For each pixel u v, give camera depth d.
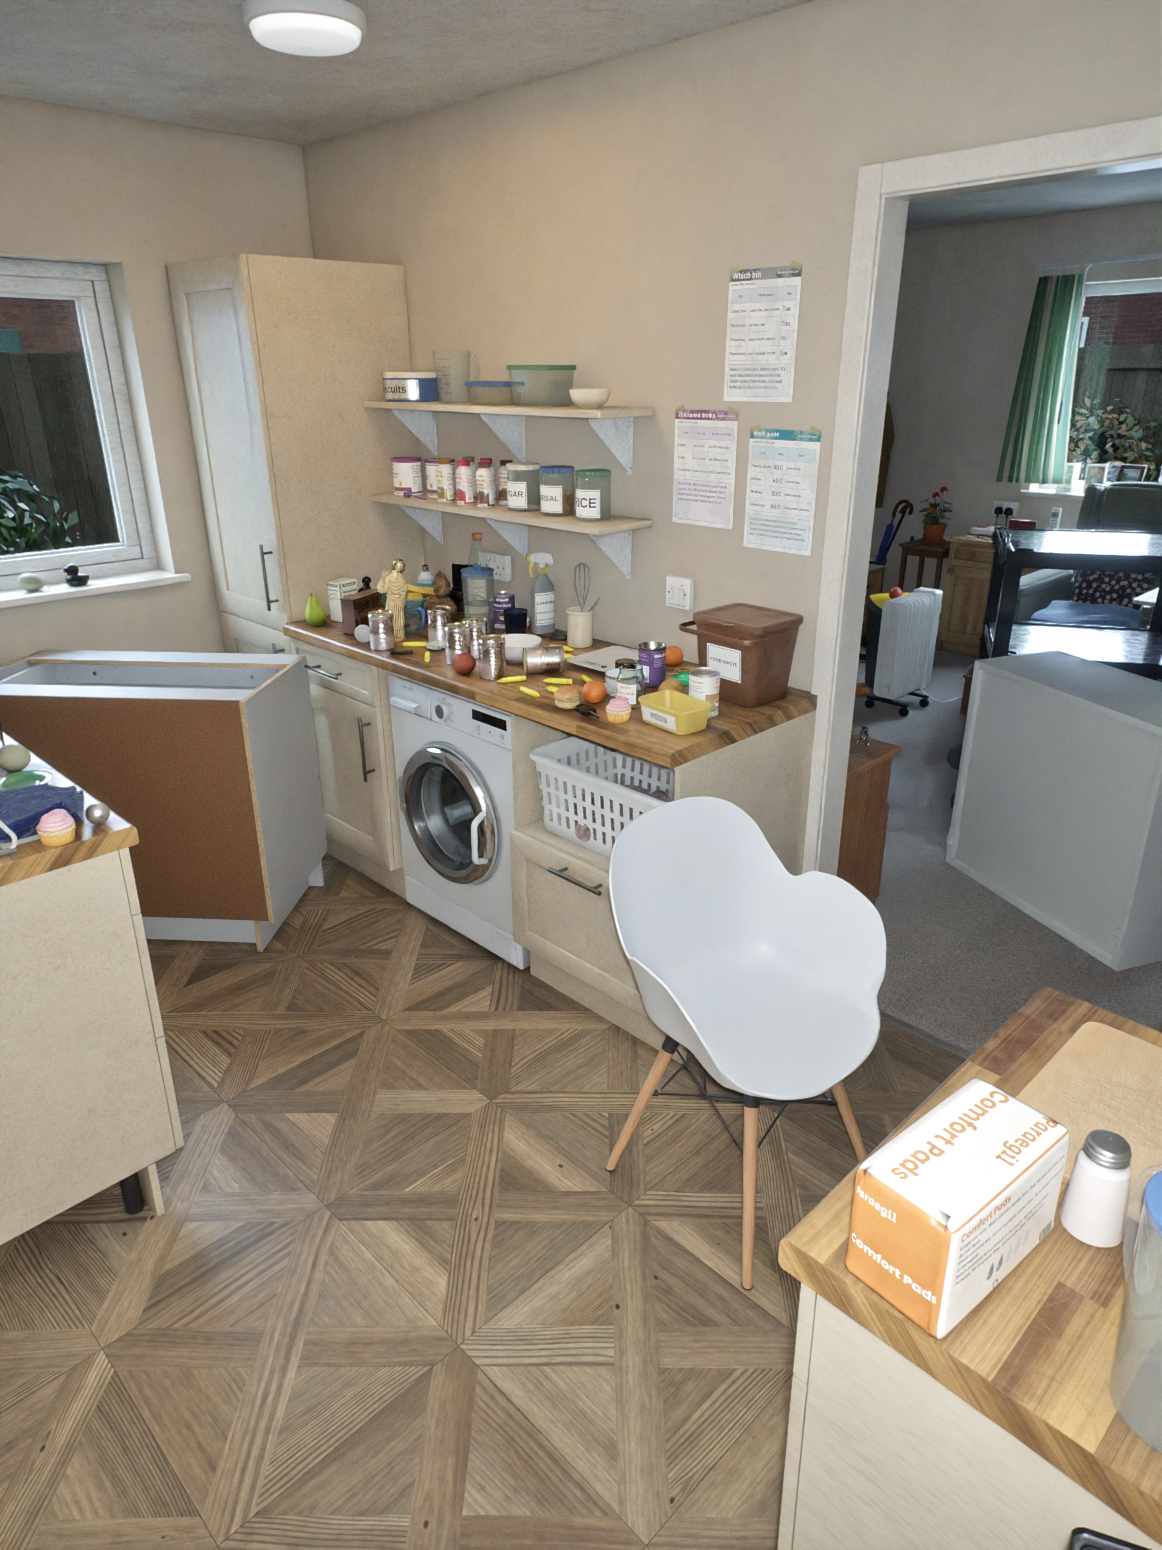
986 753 3.447
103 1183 2.084
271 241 3.598
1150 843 2.884
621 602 3.066
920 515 6.601
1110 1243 0.994
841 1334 1.004
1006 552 3.710
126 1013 2.016
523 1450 1.727
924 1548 1.002
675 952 2.200
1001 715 3.357
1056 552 3.601
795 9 2.224
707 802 2.236
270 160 3.527
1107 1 1.831
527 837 2.774
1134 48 1.820
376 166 3.334
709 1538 1.602
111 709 2.918
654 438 2.807
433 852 3.149
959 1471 0.941
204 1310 1.985
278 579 3.366
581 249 2.815
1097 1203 0.983
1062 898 3.219
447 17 2.267
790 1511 1.144
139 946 1.998
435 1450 1.729
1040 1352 0.899
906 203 2.249
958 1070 1.246
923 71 2.072
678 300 2.630
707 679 2.432
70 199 3.148
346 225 3.528
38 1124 1.952
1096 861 3.071
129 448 3.569
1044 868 3.272
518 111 2.846
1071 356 5.647
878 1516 1.038
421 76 2.727
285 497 3.284
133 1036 2.041
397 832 3.335
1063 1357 0.895
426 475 3.384
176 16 2.273
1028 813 3.304
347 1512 1.642
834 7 2.164
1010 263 5.833
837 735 2.674
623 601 3.059
